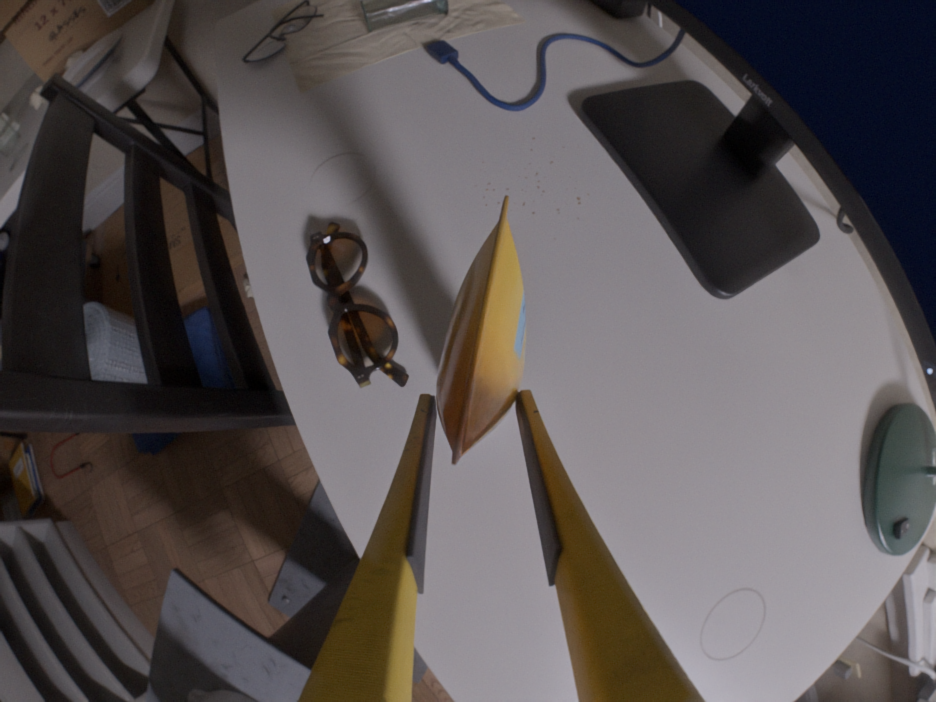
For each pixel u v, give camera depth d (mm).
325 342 237
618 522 215
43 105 341
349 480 216
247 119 291
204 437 897
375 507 212
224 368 905
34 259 134
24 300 120
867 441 232
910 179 114
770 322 255
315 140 282
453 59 300
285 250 254
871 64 101
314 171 273
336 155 278
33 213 137
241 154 278
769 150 246
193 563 793
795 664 180
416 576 57
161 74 801
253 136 284
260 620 769
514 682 184
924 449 208
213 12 737
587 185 277
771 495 220
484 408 72
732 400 238
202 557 802
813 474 224
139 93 395
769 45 153
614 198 275
